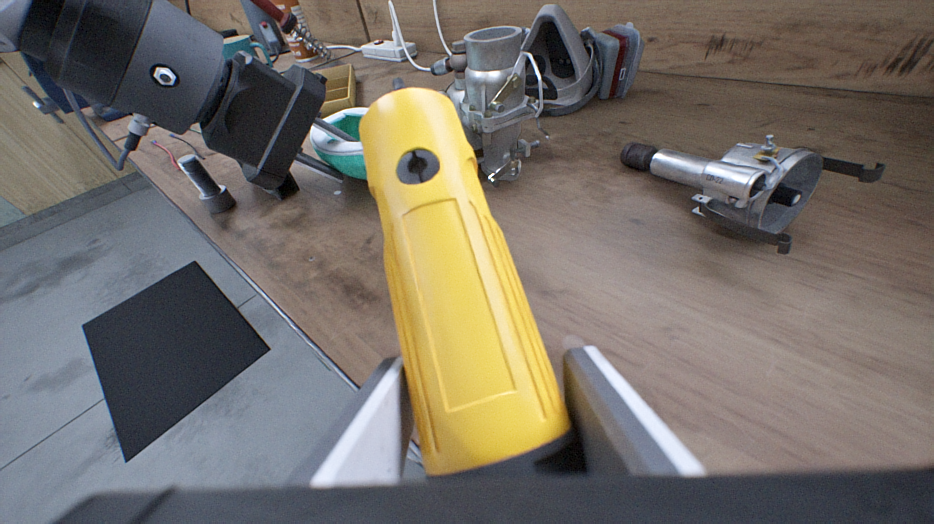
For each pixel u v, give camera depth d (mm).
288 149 317
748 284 245
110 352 1418
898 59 391
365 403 73
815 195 302
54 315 1631
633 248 284
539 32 472
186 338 1421
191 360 1337
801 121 393
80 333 1523
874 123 371
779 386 194
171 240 1968
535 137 447
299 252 336
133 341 1446
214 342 1387
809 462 168
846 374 194
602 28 563
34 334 1555
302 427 1096
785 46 442
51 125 2079
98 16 204
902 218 271
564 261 283
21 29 199
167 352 1380
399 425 86
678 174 309
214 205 401
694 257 269
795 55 441
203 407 1190
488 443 72
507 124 329
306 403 1153
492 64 300
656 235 292
